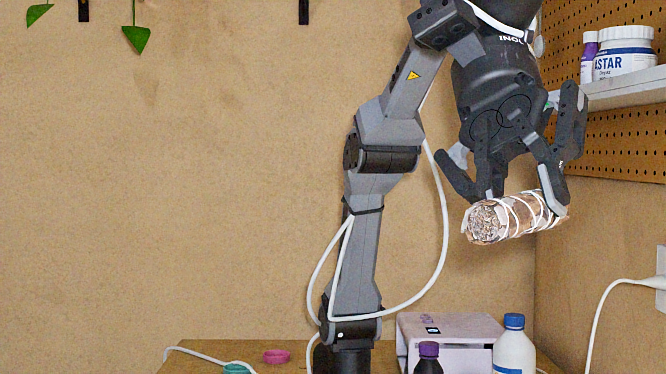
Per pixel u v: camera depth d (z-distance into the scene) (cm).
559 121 54.8
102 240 145.7
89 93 144.1
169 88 144.3
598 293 113.4
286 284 146.7
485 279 147.2
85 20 142.8
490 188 57.0
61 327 146.5
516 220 50.4
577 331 122.5
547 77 132.8
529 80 59.2
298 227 146.1
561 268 130.8
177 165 145.1
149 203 145.4
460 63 61.2
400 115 85.9
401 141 88.8
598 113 108.2
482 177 57.4
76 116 144.3
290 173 145.5
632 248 101.2
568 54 121.6
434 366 97.8
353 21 144.1
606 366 110.2
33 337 146.5
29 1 143.0
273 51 144.2
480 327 117.0
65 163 144.7
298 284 146.7
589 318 117.1
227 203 145.6
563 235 129.8
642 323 98.0
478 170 58.0
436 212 146.4
